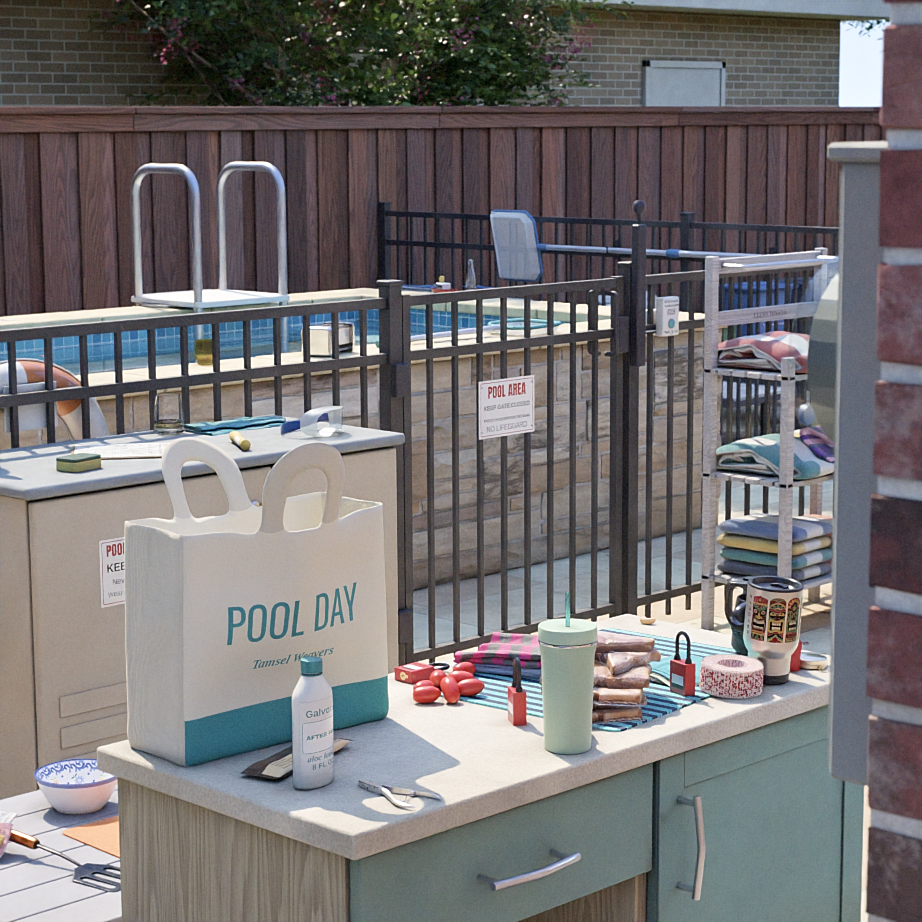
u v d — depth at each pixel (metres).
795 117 15.142
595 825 2.993
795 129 15.186
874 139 15.879
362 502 3.120
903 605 1.429
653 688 3.290
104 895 3.285
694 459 9.246
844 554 1.565
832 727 1.591
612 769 2.974
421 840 2.750
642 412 8.966
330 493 2.971
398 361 6.386
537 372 8.478
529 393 6.827
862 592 1.557
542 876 2.848
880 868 1.465
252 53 13.575
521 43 14.664
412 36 13.885
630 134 13.970
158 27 14.580
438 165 12.753
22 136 10.708
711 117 14.482
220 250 10.292
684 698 3.232
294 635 2.982
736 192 14.790
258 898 2.819
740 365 7.298
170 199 11.390
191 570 2.876
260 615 2.938
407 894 2.742
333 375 6.244
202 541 2.879
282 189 9.934
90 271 11.077
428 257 12.801
